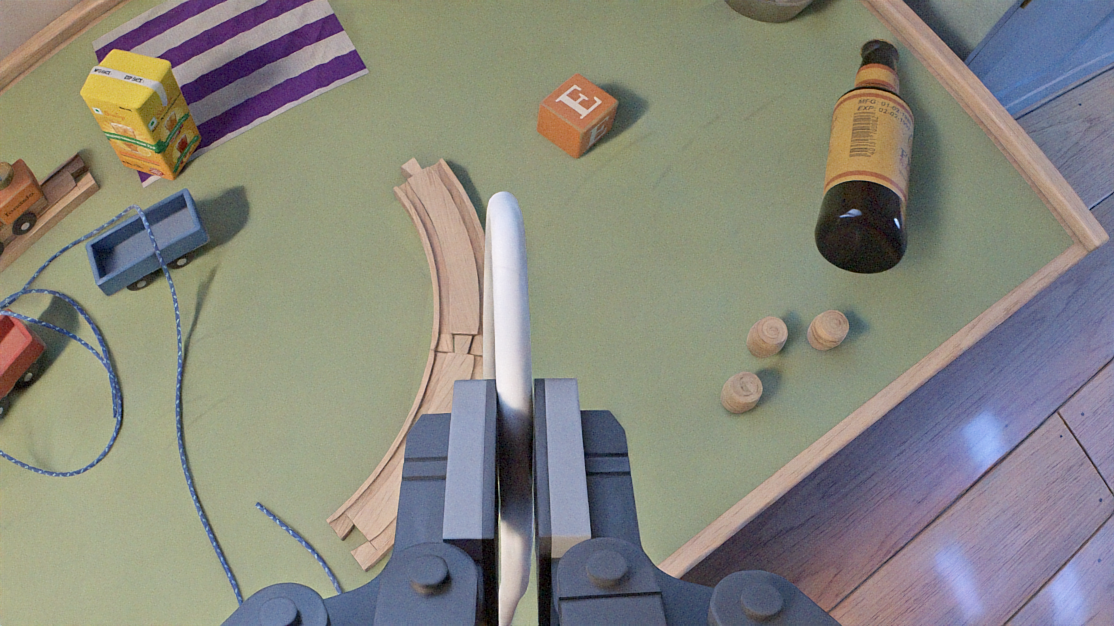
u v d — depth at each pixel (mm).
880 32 647
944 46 639
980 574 1249
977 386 1264
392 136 566
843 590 1207
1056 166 1327
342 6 561
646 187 600
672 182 604
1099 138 1354
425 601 108
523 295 135
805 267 619
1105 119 1362
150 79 432
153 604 524
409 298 565
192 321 535
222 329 539
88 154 519
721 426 601
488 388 136
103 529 518
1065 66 1157
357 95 562
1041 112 1331
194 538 531
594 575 111
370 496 547
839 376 620
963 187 651
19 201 464
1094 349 1314
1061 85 1309
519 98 585
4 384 474
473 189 576
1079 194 1332
